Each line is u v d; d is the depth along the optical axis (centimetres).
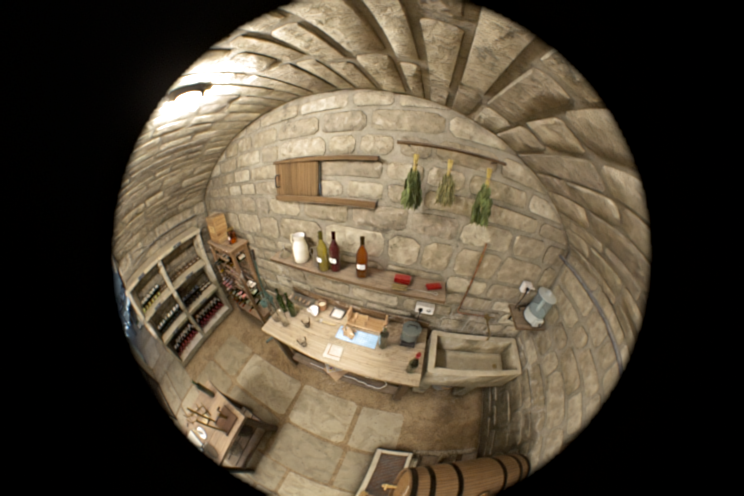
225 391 102.6
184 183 96.8
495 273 115.4
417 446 95.3
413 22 10.2
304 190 117.8
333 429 110.8
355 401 147.5
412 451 89.3
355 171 105.8
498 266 112.1
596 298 44.4
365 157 95.3
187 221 143.9
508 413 80.6
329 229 133.2
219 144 96.9
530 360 97.0
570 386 33.4
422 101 72.8
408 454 81.4
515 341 131.7
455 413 129.1
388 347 134.4
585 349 38.7
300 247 129.0
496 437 67.2
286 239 153.0
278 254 143.7
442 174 93.4
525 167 73.6
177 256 130.6
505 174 80.7
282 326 138.6
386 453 85.4
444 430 110.5
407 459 75.4
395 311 158.1
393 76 49.2
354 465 70.3
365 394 156.9
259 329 210.4
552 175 52.1
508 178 81.7
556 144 28.9
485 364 136.5
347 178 110.8
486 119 55.9
